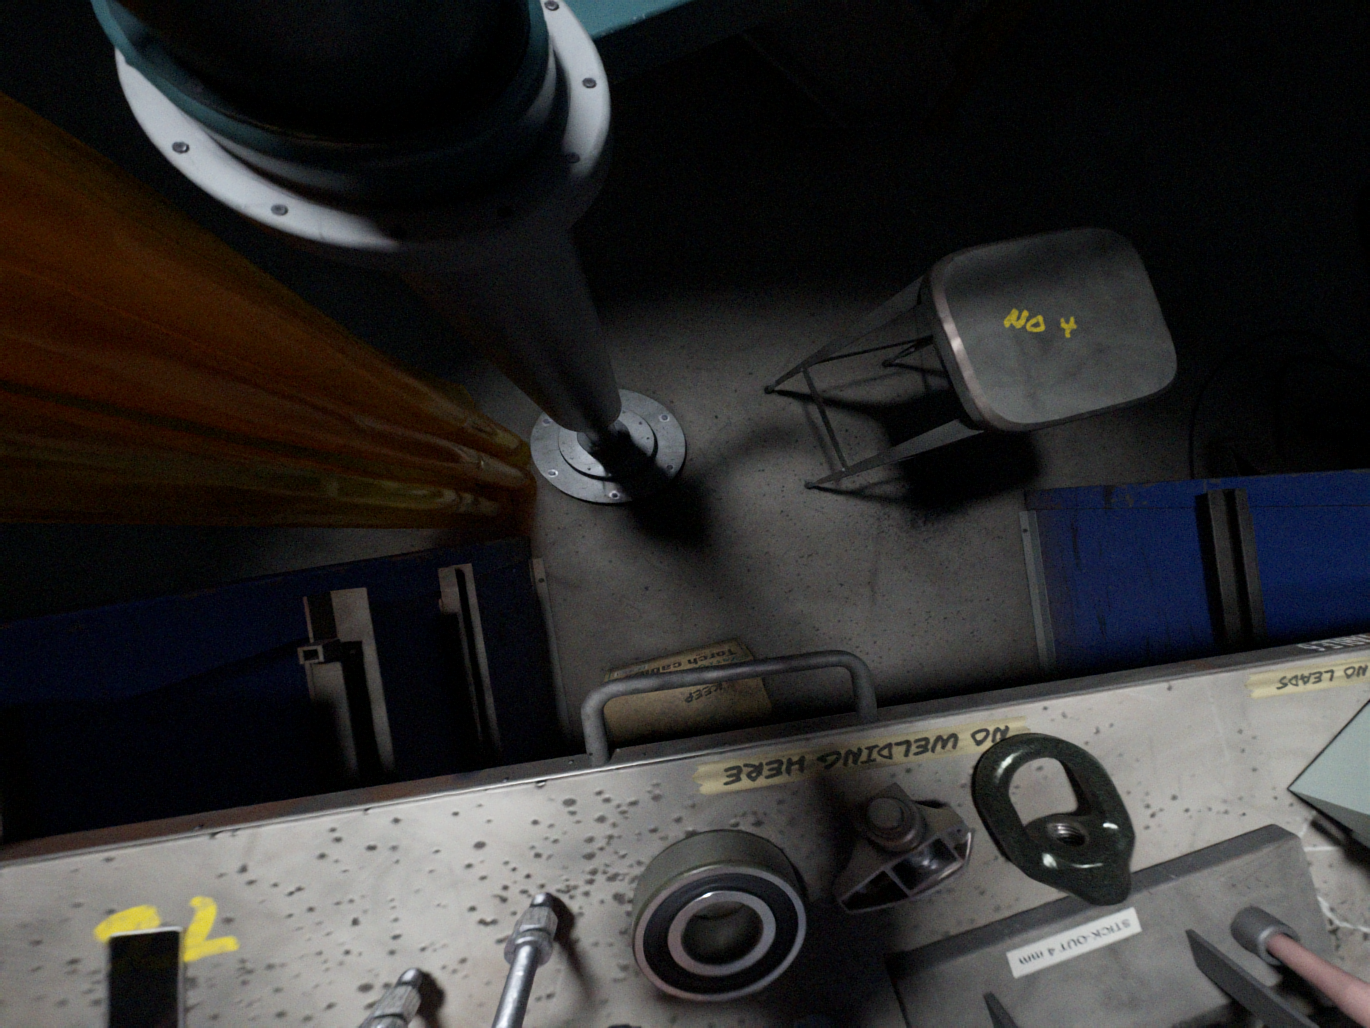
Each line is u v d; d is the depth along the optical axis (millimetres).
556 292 266
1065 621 1148
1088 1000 195
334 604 392
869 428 1158
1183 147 1288
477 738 595
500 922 173
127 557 939
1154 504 901
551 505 1053
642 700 910
